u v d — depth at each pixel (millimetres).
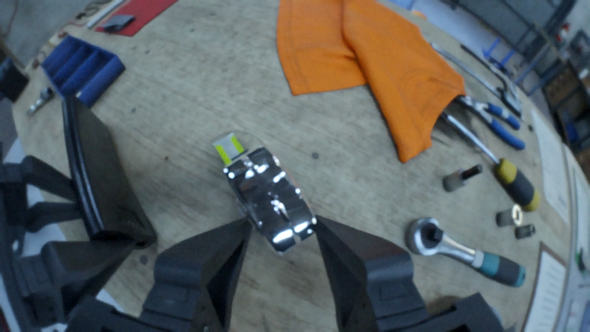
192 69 226
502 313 114
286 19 261
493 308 94
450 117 190
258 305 139
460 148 191
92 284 80
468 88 230
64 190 96
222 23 262
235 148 178
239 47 239
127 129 196
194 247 79
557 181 171
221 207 168
